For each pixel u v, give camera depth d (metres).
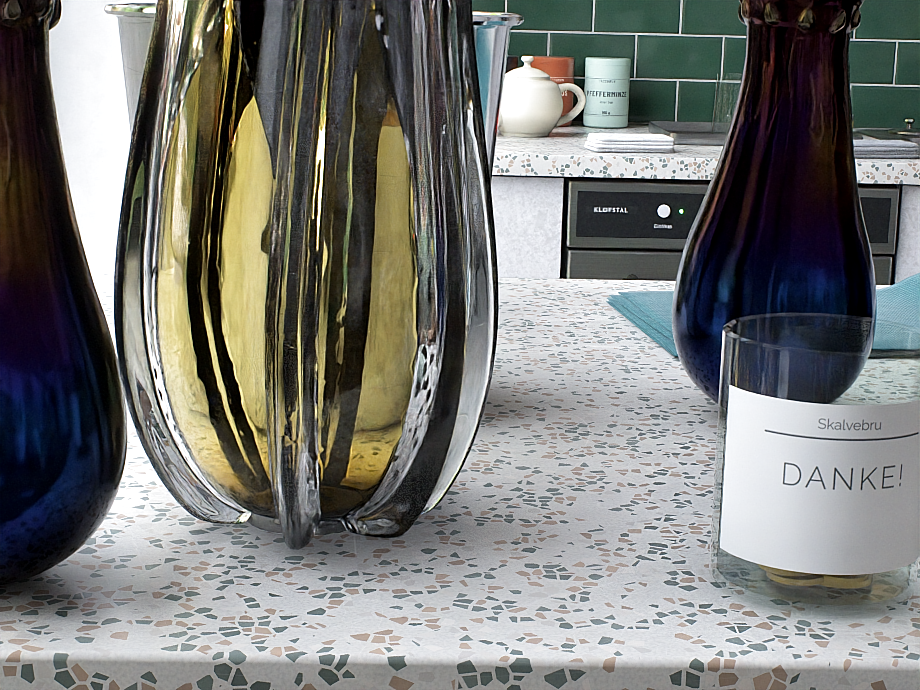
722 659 0.597
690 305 0.910
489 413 0.933
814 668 0.597
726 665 0.596
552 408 0.948
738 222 0.891
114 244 2.734
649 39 2.984
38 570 0.634
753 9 0.891
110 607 0.630
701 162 2.416
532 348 1.105
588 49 2.984
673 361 1.077
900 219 2.462
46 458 0.606
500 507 0.764
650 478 0.816
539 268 2.459
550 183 2.435
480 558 0.695
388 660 0.591
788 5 0.876
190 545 0.702
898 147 2.482
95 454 0.623
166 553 0.691
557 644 0.606
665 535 0.731
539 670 0.593
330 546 0.705
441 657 0.593
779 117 0.886
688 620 0.633
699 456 0.857
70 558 0.682
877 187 2.441
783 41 0.883
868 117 3.025
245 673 0.590
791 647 0.609
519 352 1.092
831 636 0.620
